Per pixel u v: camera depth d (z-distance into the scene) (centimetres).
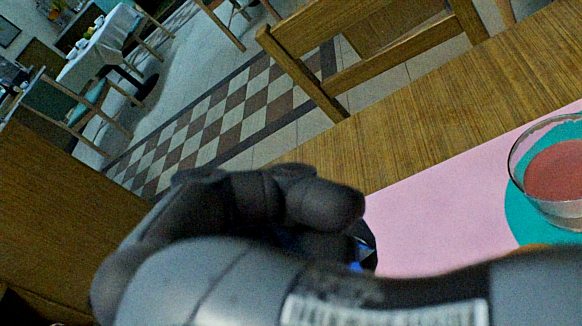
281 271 6.0
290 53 91.1
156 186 291.0
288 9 314.7
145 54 570.1
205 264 6.4
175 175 12.1
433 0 169.8
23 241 171.9
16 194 177.8
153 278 6.6
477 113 47.1
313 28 85.6
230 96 293.9
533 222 36.3
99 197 211.2
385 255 44.5
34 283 191.6
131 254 7.7
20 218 174.9
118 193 221.8
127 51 653.7
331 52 235.3
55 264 178.6
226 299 5.8
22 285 193.4
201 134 289.9
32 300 199.9
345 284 5.6
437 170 46.3
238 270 6.2
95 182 213.1
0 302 202.7
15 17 610.0
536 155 36.3
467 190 42.4
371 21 177.2
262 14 346.7
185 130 313.8
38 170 190.8
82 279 187.4
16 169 182.5
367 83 196.1
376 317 5.0
